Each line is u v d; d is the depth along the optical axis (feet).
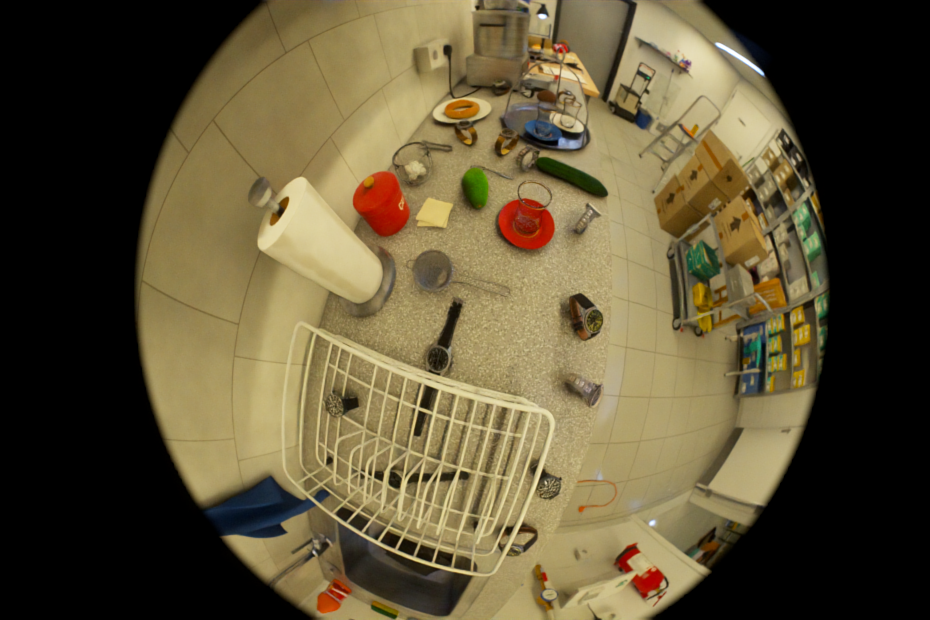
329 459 0.839
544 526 0.732
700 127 4.686
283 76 0.274
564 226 1.306
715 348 3.529
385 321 1.149
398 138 1.500
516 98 1.901
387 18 0.538
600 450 3.203
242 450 0.320
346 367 1.066
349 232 0.844
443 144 1.553
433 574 0.831
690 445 2.744
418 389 1.035
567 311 1.140
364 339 1.118
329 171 0.924
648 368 3.655
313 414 0.958
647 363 3.692
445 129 1.681
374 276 1.088
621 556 0.977
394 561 0.869
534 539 0.612
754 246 1.328
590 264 1.222
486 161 1.504
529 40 2.853
